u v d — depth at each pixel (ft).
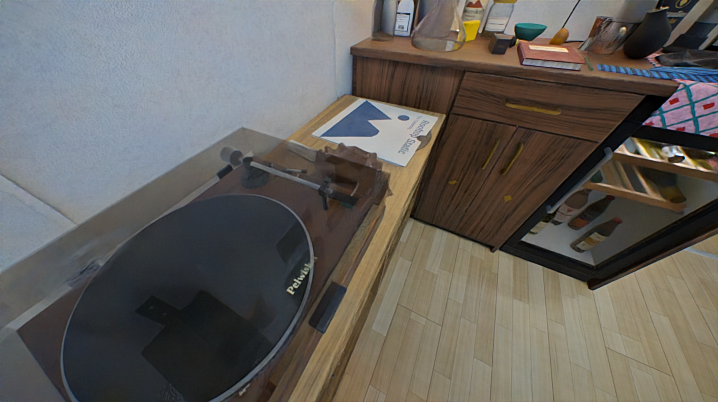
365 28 3.063
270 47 1.804
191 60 1.340
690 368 2.803
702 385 2.690
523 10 2.899
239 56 1.598
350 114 2.579
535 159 2.592
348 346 2.759
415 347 2.994
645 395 2.635
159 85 1.243
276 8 1.732
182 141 1.450
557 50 2.269
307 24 2.079
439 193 3.570
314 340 0.884
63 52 0.920
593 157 2.394
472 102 2.517
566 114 2.200
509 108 2.389
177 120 1.383
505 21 2.723
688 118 1.822
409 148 2.091
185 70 1.330
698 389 2.666
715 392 2.645
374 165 1.925
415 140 2.184
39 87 0.898
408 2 2.825
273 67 1.899
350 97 2.956
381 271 2.631
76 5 0.910
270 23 1.730
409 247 4.048
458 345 3.003
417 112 2.592
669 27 2.012
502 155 2.736
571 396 2.638
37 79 0.887
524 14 2.917
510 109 2.391
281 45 1.895
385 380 2.761
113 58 1.052
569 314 3.248
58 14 0.879
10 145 0.883
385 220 1.533
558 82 2.075
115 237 0.907
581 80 1.994
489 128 2.608
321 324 0.861
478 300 3.399
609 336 3.052
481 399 2.630
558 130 2.313
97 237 0.908
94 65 1.007
